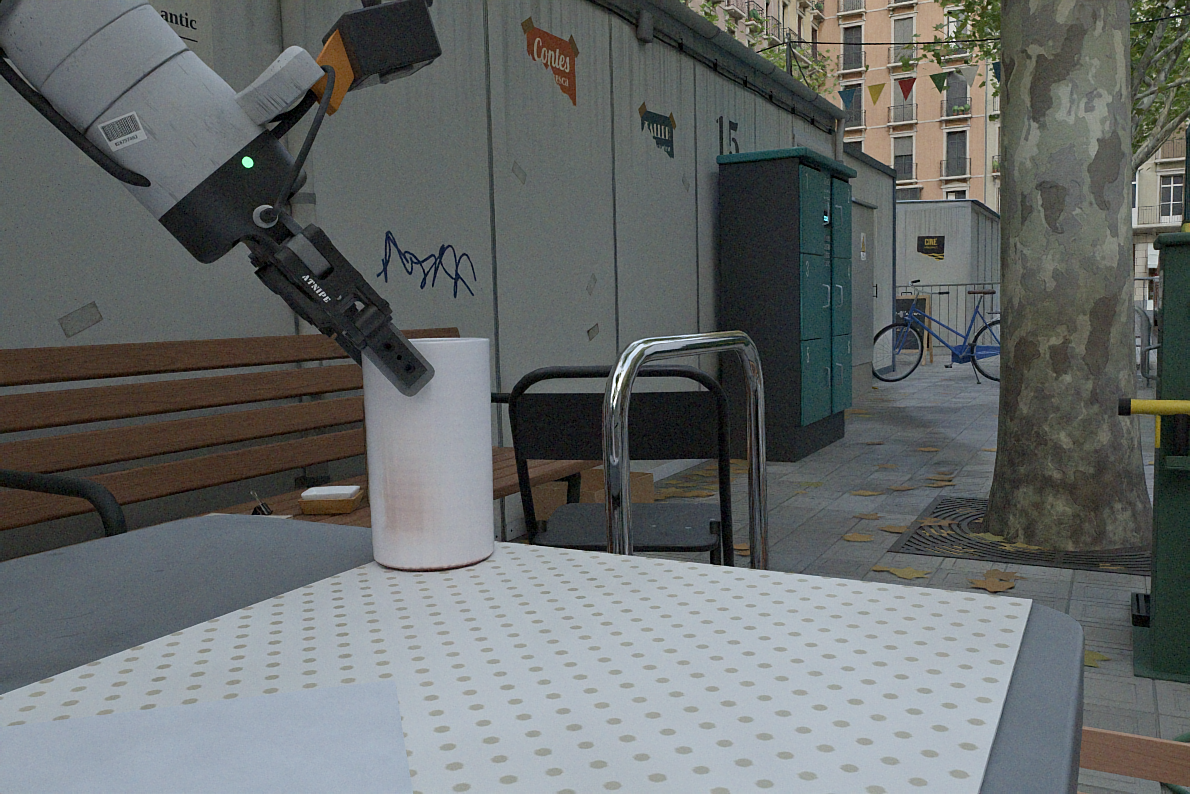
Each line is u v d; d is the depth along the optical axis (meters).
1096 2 3.290
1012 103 3.488
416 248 3.234
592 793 0.296
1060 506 3.432
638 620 0.459
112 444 2.031
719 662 0.402
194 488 2.174
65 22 0.447
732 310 5.521
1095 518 3.406
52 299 2.134
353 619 0.471
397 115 3.135
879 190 11.319
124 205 2.283
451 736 0.338
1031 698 0.364
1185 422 2.163
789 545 3.582
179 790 0.304
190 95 0.474
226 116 0.485
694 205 5.335
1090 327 3.384
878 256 11.346
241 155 0.486
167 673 0.406
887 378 10.536
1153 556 2.407
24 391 2.083
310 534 0.667
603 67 4.369
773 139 6.519
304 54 0.485
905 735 0.330
